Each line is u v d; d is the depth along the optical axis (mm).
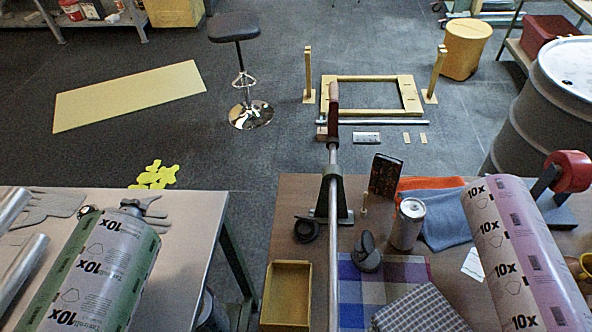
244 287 1449
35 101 2973
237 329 1431
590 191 986
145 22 3629
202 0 3852
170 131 2607
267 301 780
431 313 707
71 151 2501
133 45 3616
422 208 791
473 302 786
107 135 2609
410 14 3825
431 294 735
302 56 3295
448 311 708
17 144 2584
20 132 2683
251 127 2574
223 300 1689
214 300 1223
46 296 581
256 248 1880
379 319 712
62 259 637
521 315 553
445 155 2300
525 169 1667
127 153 2459
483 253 665
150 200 1031
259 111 2660
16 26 3836
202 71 3189
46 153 2499
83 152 2488
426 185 999
